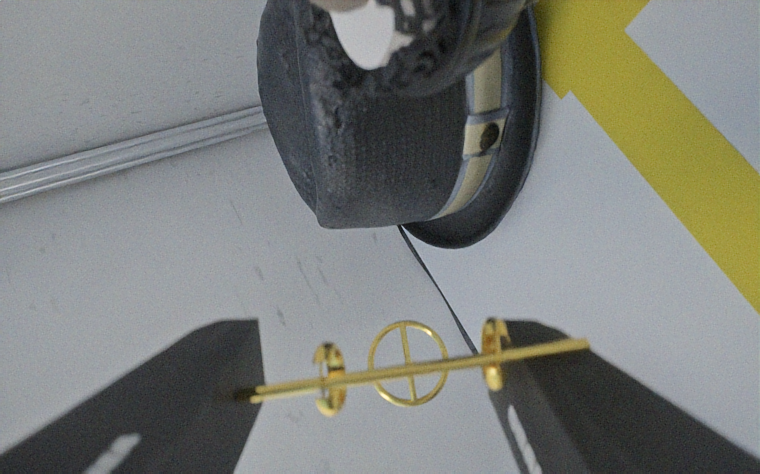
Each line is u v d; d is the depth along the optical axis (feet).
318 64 0.615
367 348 1.233
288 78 0.807
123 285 1.147
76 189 1.257
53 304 1.084
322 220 0.925
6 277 1.078
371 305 1.297
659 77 0.512
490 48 0.307
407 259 1.419
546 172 0.740
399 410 1.199
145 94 1.187
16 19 0.839
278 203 1.362
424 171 0.778
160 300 1.163
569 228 0.746
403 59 0.262
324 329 1.228
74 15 0.888
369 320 1.269
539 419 0.231
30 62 0.926
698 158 0.510
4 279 1.075
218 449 0.236
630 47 0.527
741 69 0.439
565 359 0.261
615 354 0.771
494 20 0.270
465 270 1.151
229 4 1.051
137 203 1.264
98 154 1.220
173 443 0.191
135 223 1.224
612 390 0.231
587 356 0.265
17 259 1.106
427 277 1.389
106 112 1.174
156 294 1.165
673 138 0.526
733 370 0.581
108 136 1.248
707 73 0.467
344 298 1.295
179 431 0.198
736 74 0.444
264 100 0.883
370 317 1.275
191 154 1.408
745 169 0.471
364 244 1.402
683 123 0.509
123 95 1.150
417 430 1.176
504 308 1.051
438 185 0.823
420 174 0.780
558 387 0.233
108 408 0.215
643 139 0.561
